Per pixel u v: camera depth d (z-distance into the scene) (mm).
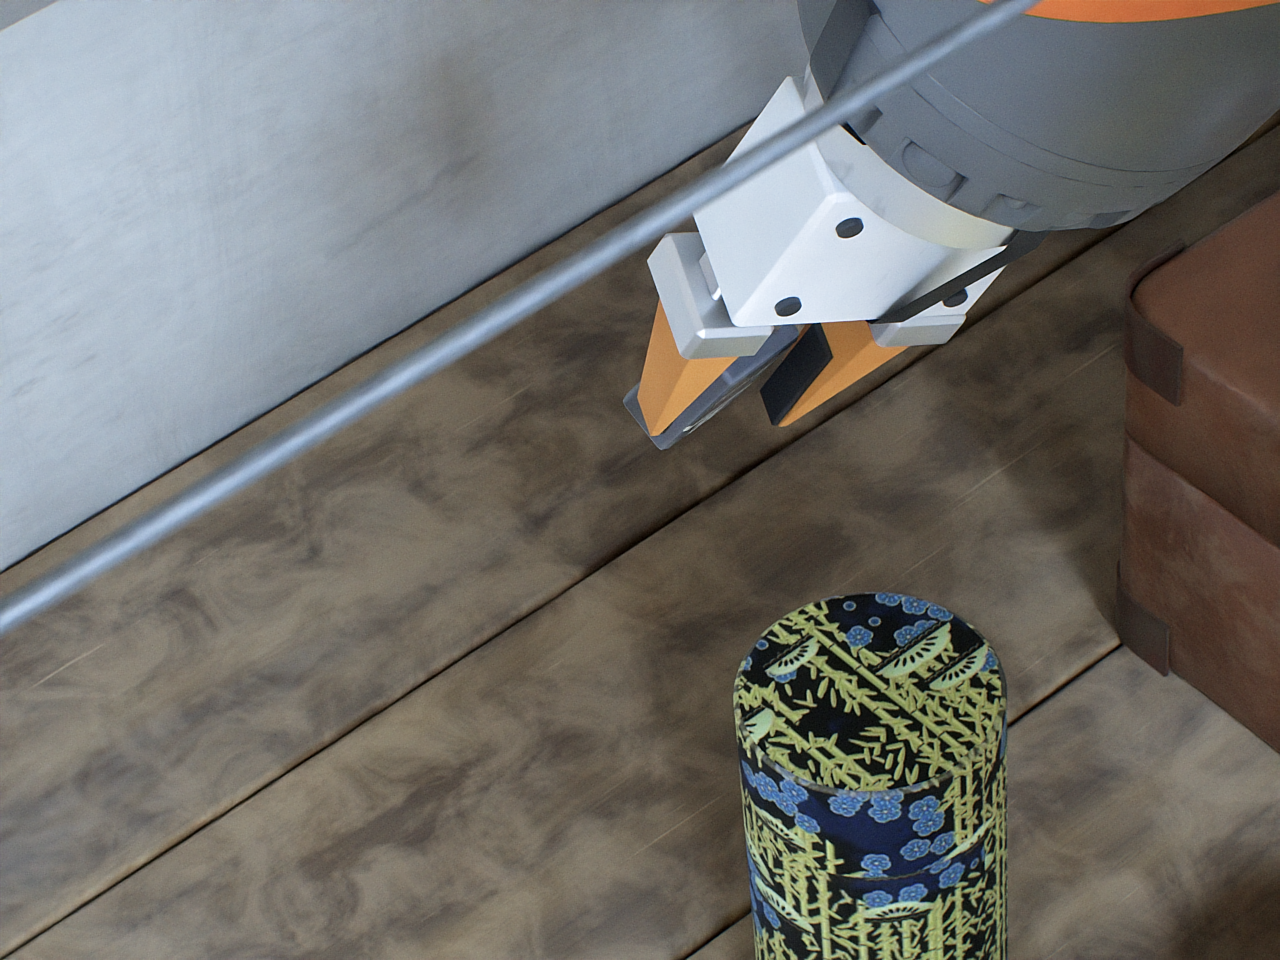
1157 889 1130
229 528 1274
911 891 1001
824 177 757
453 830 1169
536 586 1242
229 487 263
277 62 1231
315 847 1168
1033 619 1214
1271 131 1382
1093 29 662
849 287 793
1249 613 1130
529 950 1132
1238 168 1368
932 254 791
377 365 1327
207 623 1242
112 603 1252
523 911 1143
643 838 1160
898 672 1000
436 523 1267
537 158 1346
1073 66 674
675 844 1157
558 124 1344
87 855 1173
